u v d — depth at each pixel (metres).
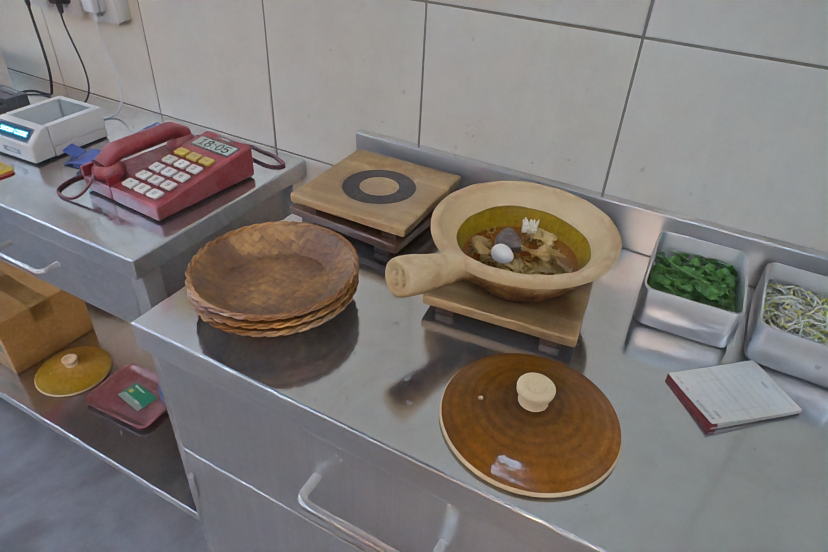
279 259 0.758
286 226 0.780
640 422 0.602
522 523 0.520
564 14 0.769
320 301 0.669
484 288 0.683
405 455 0.557
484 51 0.845
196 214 0.926
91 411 1.450
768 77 0.696
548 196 0.793
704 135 0.761
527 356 0.656
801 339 0.637
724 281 0.752
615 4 0.735
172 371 0.720
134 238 0.864
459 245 0.735
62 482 1.496
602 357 0.677
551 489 0.524
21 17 1.309
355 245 0.840
